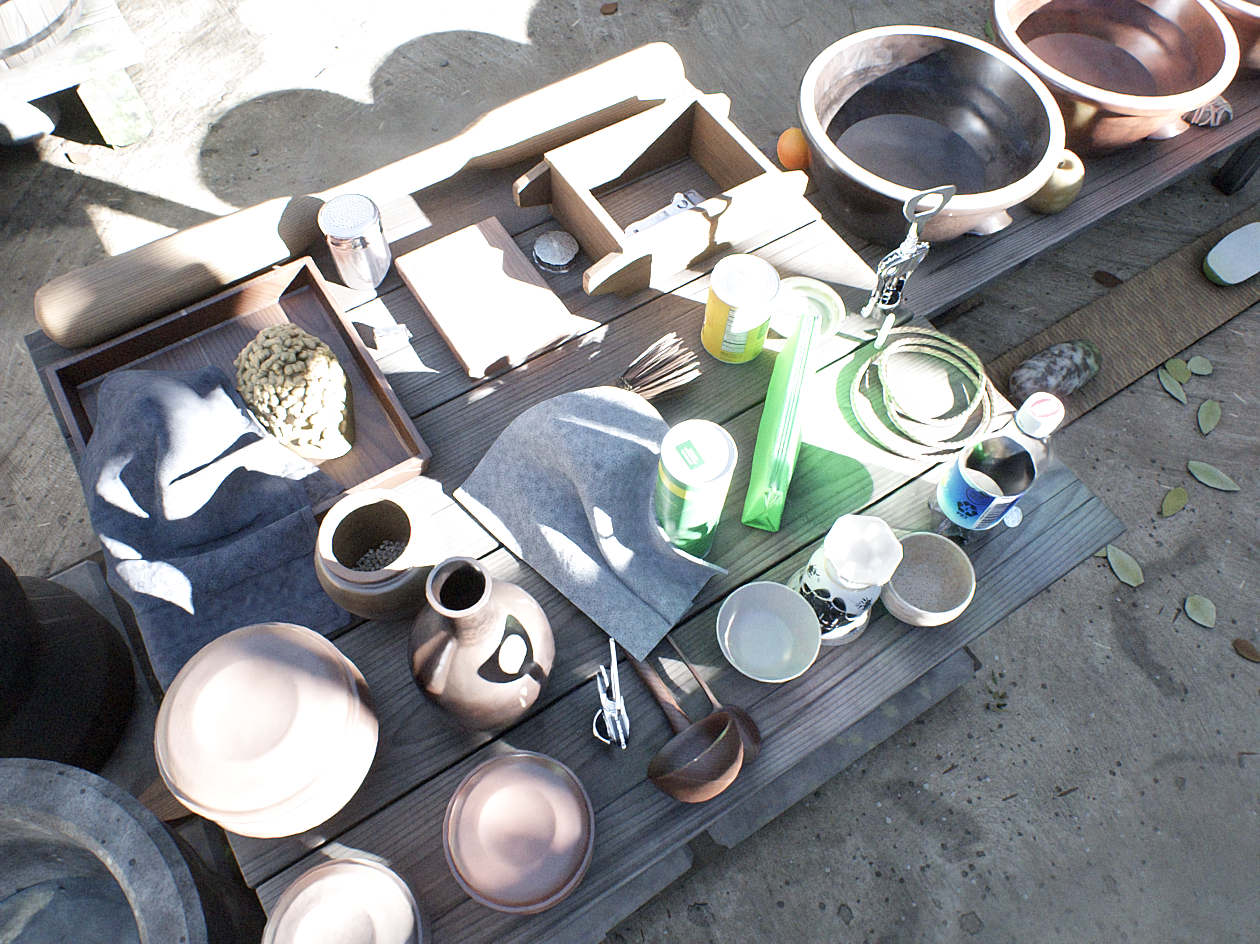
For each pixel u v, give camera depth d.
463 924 0.764
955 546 0.875
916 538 0.889
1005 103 1.494
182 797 0.658
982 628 0.904
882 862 1.352
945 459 0.991
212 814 0.653
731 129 1.112
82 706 1.190
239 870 1.224
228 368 1.018
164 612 0.855
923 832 1.374
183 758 0.652
